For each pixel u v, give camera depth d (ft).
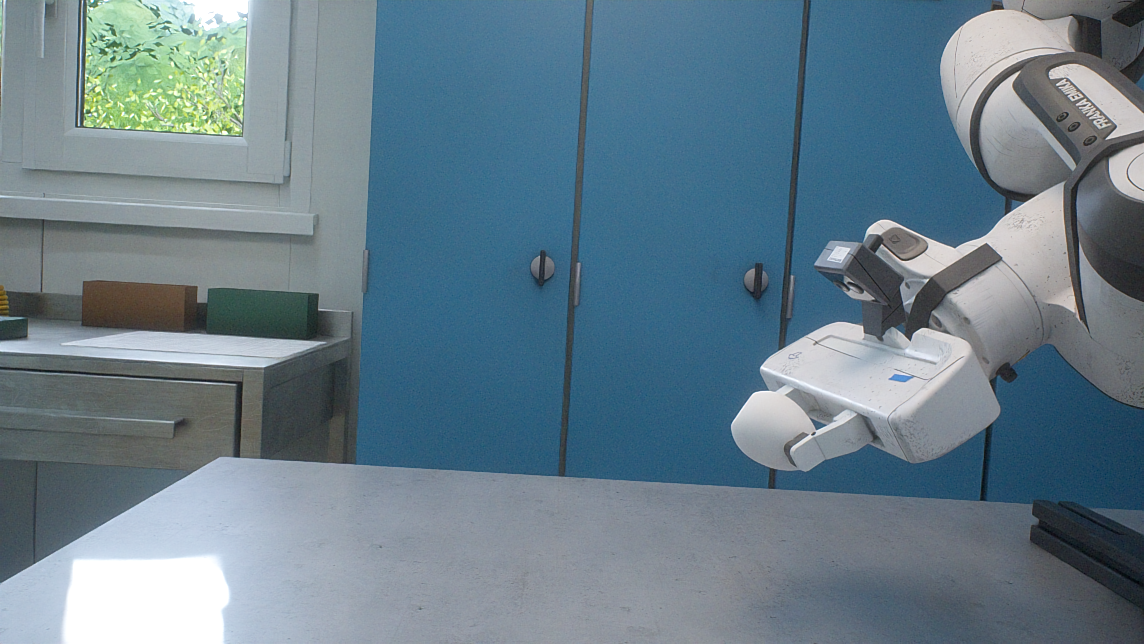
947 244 4.563
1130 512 3.571
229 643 1.945
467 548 2.662
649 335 4.609
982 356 2.164
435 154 4.574
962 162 4.539
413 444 4.658
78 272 6.297
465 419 4.647
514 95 4.552
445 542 2.705
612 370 4.622
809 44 4.517
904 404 1.921
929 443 1.914
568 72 4.542
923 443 1.911
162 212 6.167
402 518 2.919
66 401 4.551
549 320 4.612
